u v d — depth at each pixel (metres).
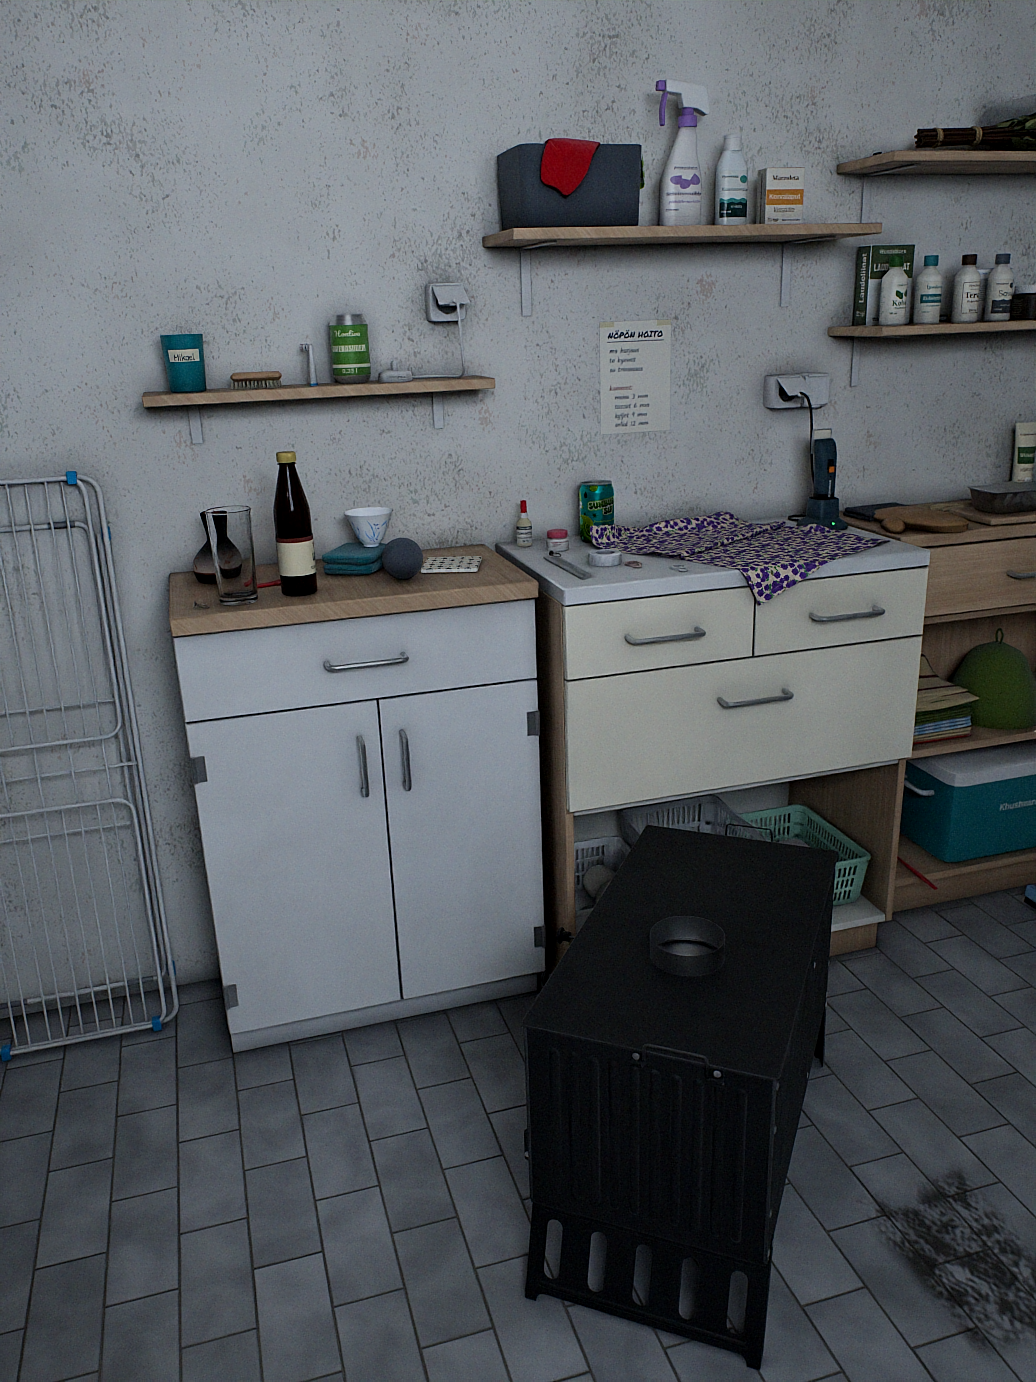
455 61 1.888
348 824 1.908
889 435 2.356
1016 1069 1.936
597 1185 1.441
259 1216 1.675
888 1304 1.491
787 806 2.477
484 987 2.169
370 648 1.822
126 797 2.116
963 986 2.172
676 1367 1.413
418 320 2.001
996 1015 2.081
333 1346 1.458
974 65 2.158
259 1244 1.624
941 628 2.540
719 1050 1.339
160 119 1.788
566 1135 1.436
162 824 2.153
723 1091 1.321
